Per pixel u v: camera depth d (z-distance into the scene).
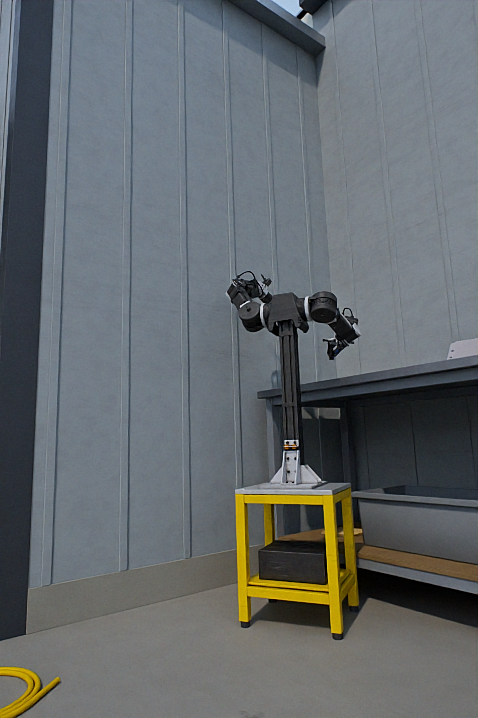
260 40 2.989
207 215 2.505
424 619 1.717
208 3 2.765
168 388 2.201
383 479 2.586
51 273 1.962
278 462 2.361
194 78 2.606
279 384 2.608
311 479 1.815
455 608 1.818
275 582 1.708
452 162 2.416
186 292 2.339
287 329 1.946
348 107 3.016
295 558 1.712
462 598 1.929
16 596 1.696
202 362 2.337
